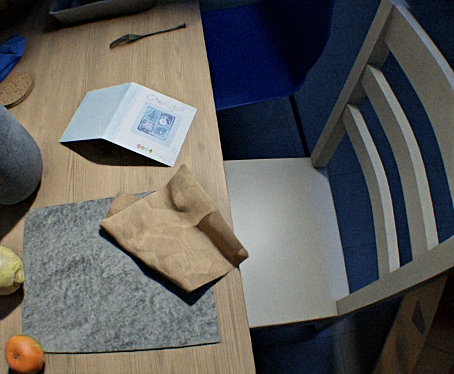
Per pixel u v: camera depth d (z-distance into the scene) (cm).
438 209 131.1
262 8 112.6
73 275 50.2
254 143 146.7
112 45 70.7
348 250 126.1
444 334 108.8
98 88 66.0
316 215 83.7
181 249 49.5
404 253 124.4
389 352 74.3
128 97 58.6
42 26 77.8
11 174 47.2
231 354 45.3
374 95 56.9
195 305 48.0
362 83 60.3
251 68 105.0
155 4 77.3
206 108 62.4
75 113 63.4
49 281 49.8
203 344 45.9
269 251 80.5
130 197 54.5
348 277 122.0
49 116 63.8
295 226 82.7
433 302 83.8
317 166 88.7
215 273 49.2
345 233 128.9
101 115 58.6
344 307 69.8
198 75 66.0
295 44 102.5
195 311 47.6
